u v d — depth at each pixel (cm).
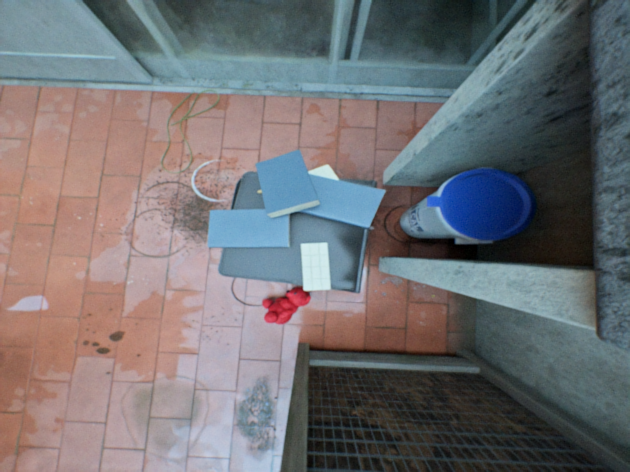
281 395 51.0
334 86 56.0
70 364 51.5
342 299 52.7
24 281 53.0
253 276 33.1
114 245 53.7
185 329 52.2
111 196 54.6
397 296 52.7
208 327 52.2
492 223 34.2
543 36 17.0
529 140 31.6
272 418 50.6
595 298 11.8
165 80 56.2
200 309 52.5
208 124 56.2
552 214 37.2
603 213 11.5
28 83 56.9
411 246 53.7
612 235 11.1
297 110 56.4
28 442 50.2
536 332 38.5
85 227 54.0
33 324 52.2
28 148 55.6
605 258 11.3
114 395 51.0
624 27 11.2
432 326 52.2
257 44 57.8
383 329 52.2
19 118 56.2
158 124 56.2
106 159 55.4
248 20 58.3
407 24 58.3
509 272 18.1
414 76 53.2
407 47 57.7
